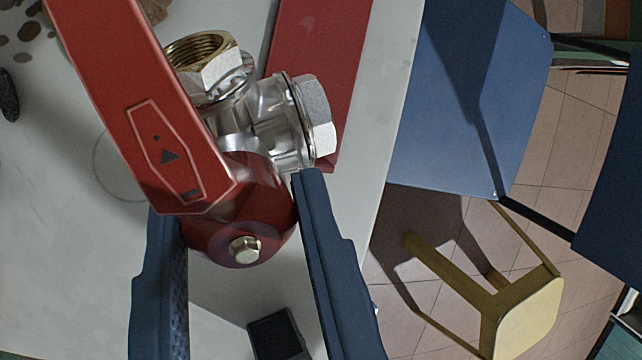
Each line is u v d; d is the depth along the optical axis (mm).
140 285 110
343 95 253
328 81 246
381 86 263
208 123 137
